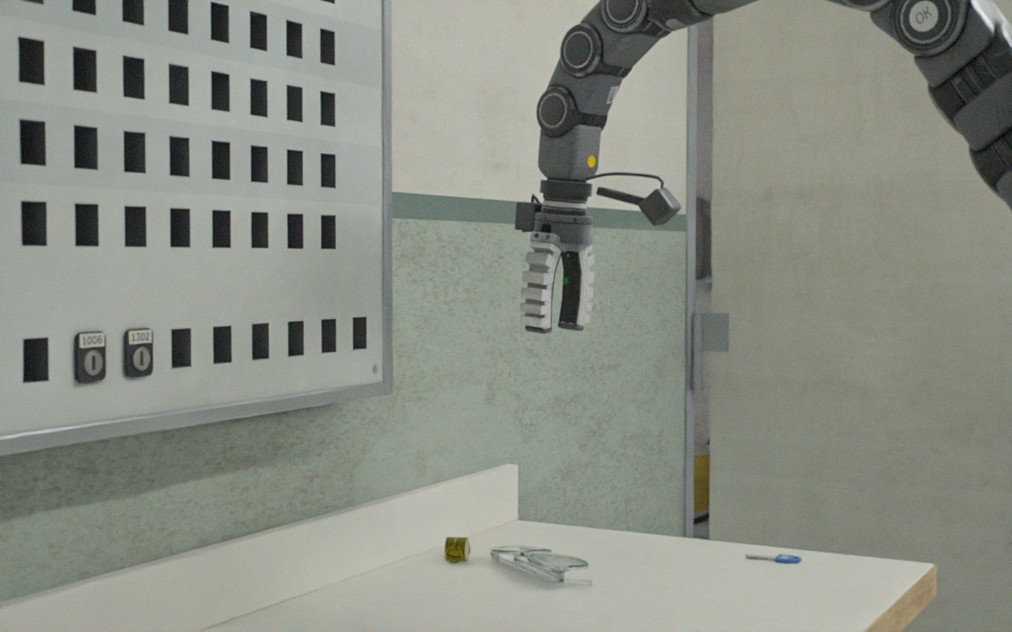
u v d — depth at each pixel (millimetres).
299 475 1170
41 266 859
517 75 1496
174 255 964
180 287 970
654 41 1147
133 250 929
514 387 1506
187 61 971
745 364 1942
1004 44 923
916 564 1274
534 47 1529
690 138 1942
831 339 1878
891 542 1847
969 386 1787
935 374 1808
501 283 1474
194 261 983
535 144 1537
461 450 1408
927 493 1820
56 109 867
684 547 1347
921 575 1232
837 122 1862
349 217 1149
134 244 945
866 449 1859
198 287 987
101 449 968
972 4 938
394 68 1284
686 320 1951
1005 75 922
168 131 956
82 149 905
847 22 1849
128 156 945
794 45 1888
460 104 1391
